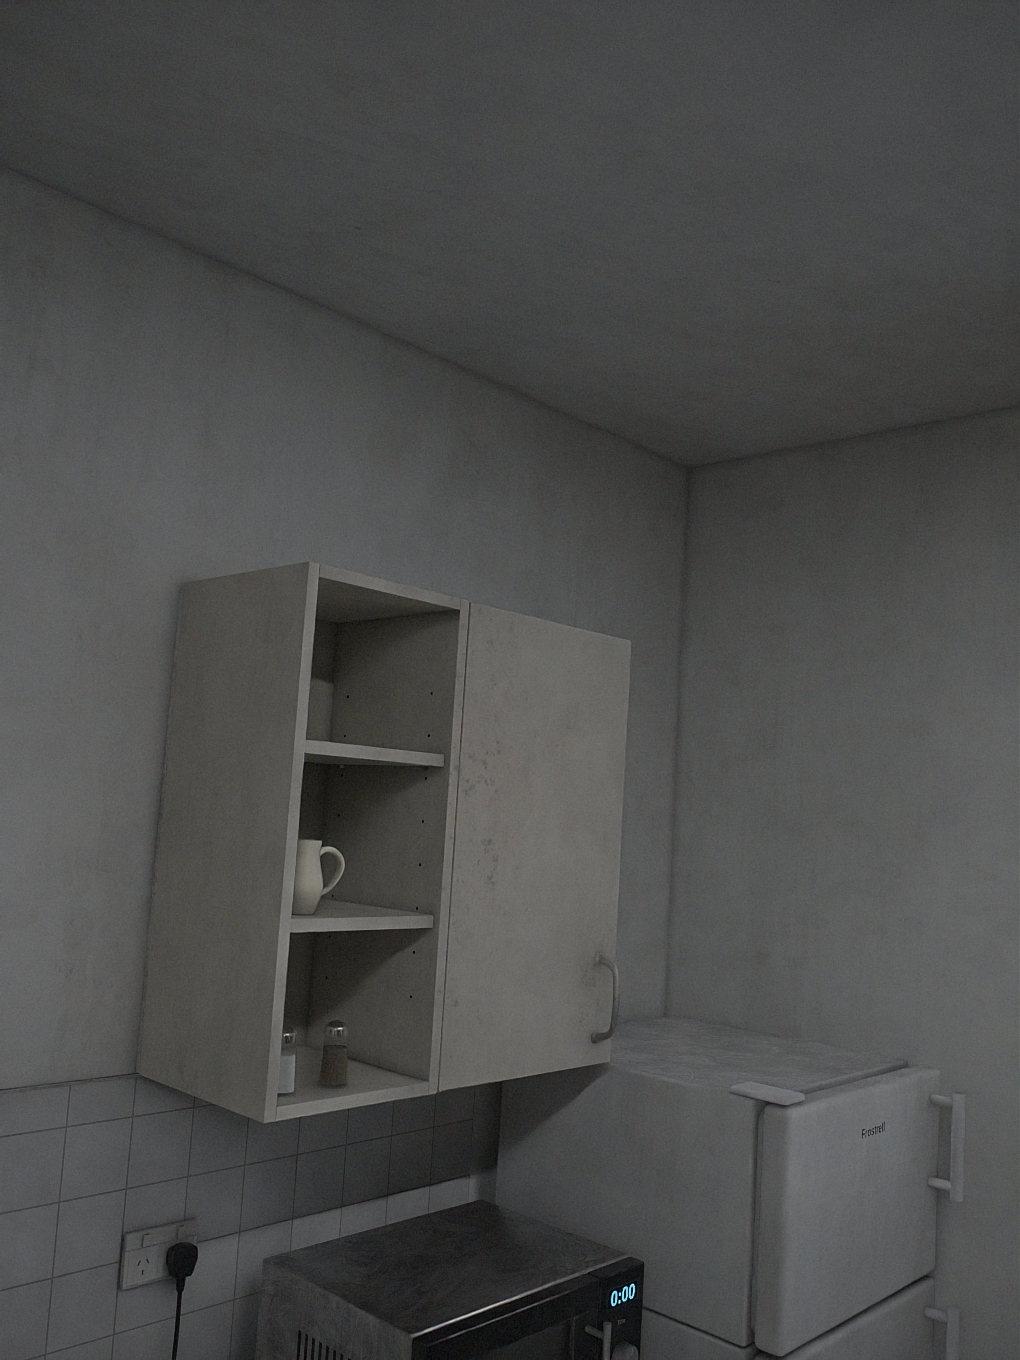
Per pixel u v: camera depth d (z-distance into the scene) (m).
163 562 1.752
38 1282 1.565
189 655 1.724
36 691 1.603
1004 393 2.183
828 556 2.483
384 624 1.866
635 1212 1.928
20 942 1.574
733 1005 2.503
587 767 1.952
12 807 1.573
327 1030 1.609
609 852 1.986
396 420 2.101
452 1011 1.708
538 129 1.435
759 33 1.234
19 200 1.608
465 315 1.989
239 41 1.299
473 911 1.747
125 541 1.708
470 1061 1.731
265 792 1.551
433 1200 2.087
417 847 1.748
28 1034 1.577
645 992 2.573
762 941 2.475
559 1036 1.877
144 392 1.738
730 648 2.623
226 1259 1.776
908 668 2.329
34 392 1.615
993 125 1.367
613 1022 1.913
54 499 1.631
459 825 1.732
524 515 2.340
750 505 2.634
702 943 2.576
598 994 1.952
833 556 2.475
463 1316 1.592
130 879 1.695
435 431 2.170
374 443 2.061
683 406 2.359
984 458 2.276
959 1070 2.161
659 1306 1.874
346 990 1.818
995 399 2.216
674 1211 1.878
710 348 2.064
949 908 2.213
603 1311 1.758
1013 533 2.218
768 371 2.151
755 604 2.592
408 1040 1.710
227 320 1.848
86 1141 1.622
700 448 2.615
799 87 1.321
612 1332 1.772
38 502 1.614
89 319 1.678
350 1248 1.810
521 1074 1.810
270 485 1.897
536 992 1.841
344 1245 1.821
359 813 1.850
